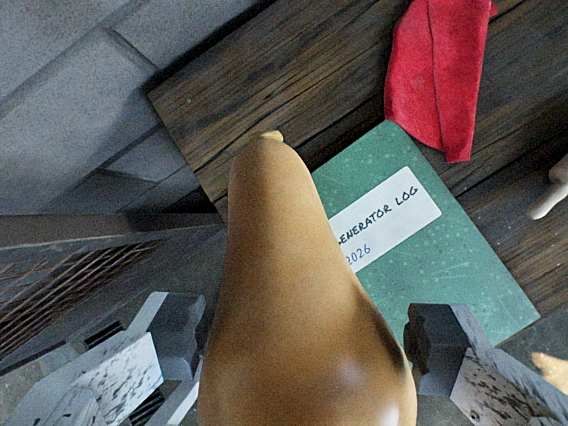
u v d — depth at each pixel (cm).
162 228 62.7
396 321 37.7
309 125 40.7
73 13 30.2
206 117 42.5
